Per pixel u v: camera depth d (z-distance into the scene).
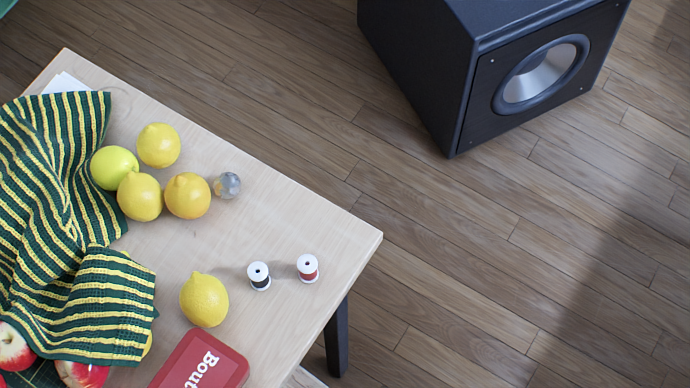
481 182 2.021
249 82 2.151
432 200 2.000
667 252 1.937
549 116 2.106
